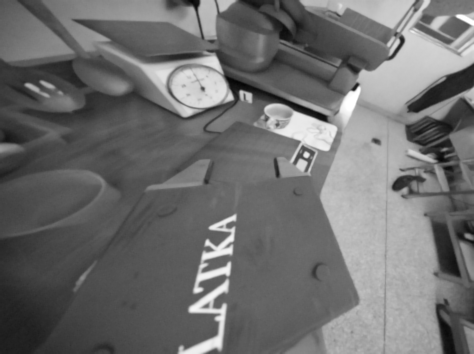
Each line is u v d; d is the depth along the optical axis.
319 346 0.053
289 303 0.053
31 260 0.225
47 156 0.305
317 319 0.051
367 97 2.499
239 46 0.554
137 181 0.325
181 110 0.434
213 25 0.671
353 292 0.060
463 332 0.895
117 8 0.410
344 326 0.851
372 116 2.547
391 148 2.122
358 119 2.339
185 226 0.064
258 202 0.081
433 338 0.942
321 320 0.052
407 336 0.909
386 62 1.993
